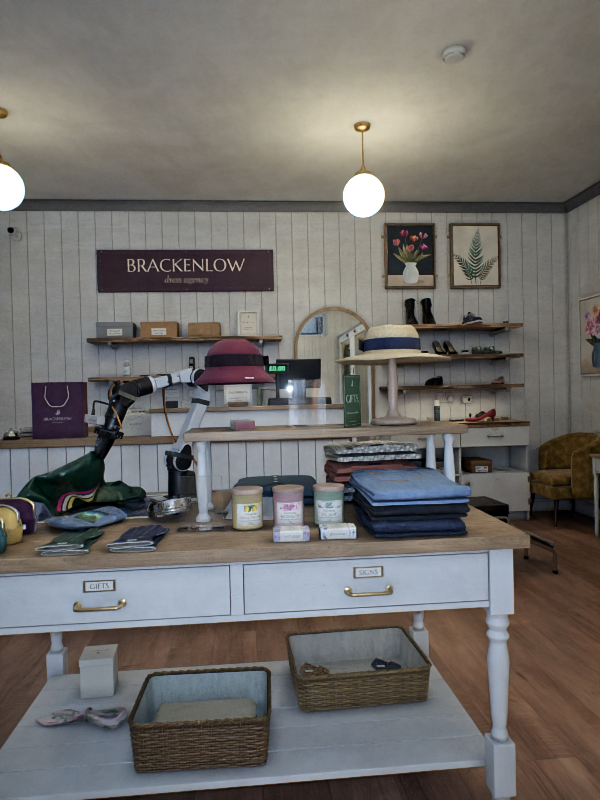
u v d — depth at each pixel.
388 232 5.179
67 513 1.764
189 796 1.651
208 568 1.361
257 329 4.999
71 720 1.687
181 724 1.446
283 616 1.378
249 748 1.468
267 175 4.469
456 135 3.844
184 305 5.058
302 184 4.679
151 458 3.107
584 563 3.740
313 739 1.588
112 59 2.888
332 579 1.387
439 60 2.964
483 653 2.501
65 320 4.970
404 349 1.678
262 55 2.884
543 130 3.800
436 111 3.506
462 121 3.645
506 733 1.441
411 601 1.405
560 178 4.681
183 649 2.610
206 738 1.457
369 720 1.673
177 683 1.712
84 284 4.980
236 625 2.867
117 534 1.498
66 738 1.620
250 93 3.246
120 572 1.343
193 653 2.567
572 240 5.274
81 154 4.004
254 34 2.714
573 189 4.949
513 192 4.989
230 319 5.095
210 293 5.076
